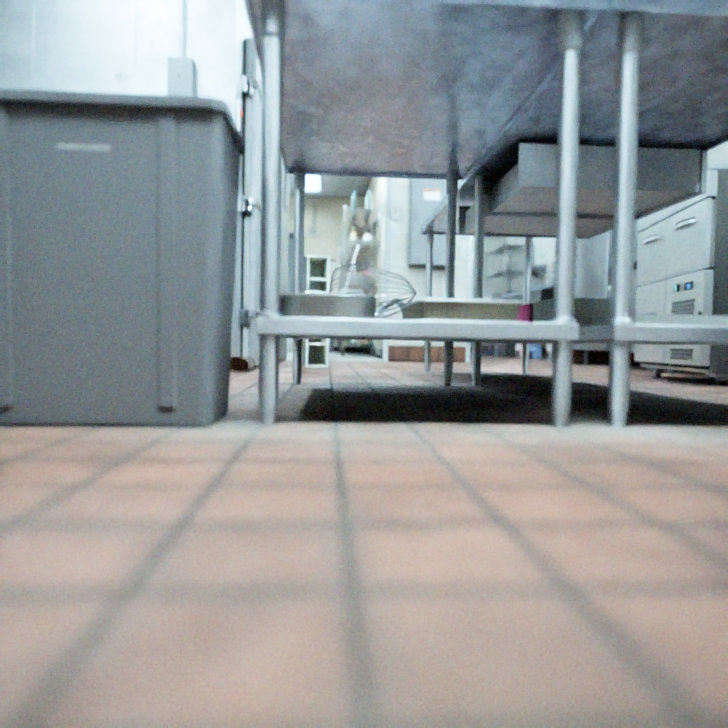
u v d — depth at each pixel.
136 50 3.326
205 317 1.162
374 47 1.419
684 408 1.718
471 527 0.563
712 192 2.746
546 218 2.580
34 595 0.399
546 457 0.925
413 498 0.666
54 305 1.143
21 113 1.117
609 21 1.288
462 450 0.973
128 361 1.158
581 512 0.621
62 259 1.138
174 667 0.314
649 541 0.531
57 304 1.143
